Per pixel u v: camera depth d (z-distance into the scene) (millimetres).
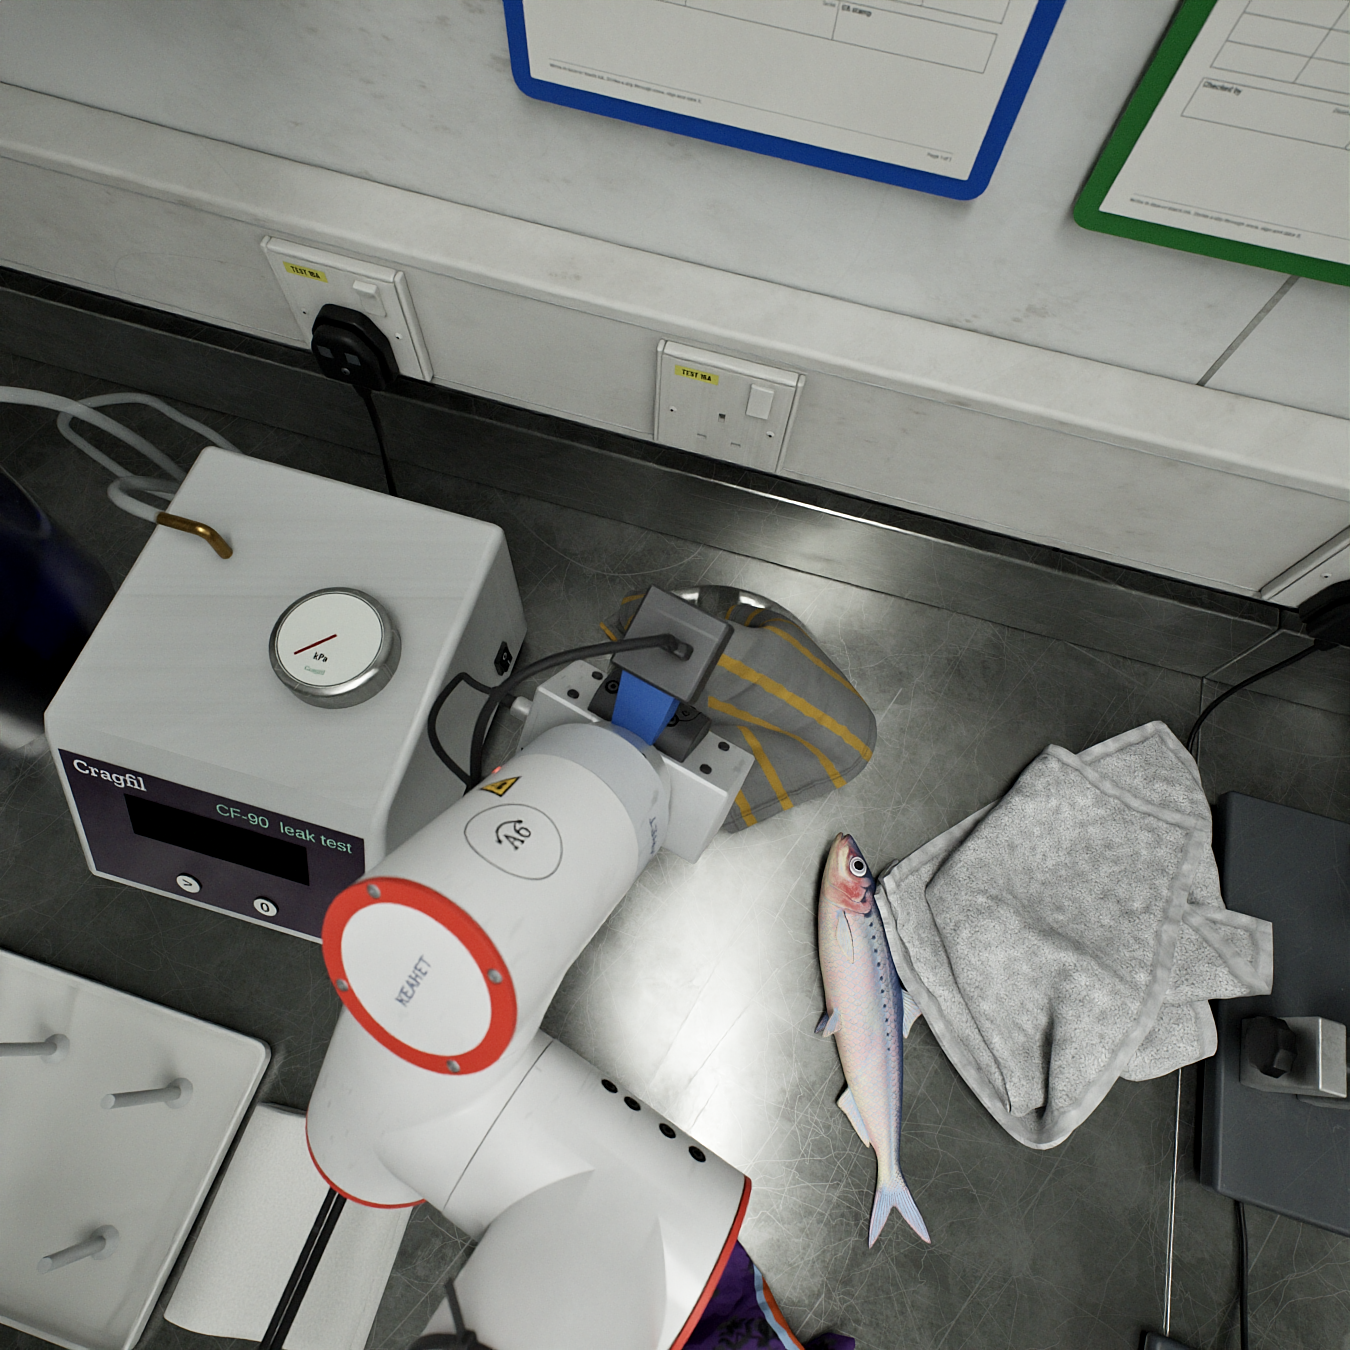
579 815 357
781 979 610
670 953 614
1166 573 575
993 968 580
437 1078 342
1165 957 582
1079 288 463
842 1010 578
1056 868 631
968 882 602
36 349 759
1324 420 486
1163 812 648
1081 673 704
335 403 701
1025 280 467
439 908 294
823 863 640
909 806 658
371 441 737
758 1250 551
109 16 485
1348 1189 553
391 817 495
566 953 331
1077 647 712
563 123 461
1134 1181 573
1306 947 606
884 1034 577
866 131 408
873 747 615
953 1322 541
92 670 506
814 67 389
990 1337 540
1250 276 433
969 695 693
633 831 380
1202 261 433
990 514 571
